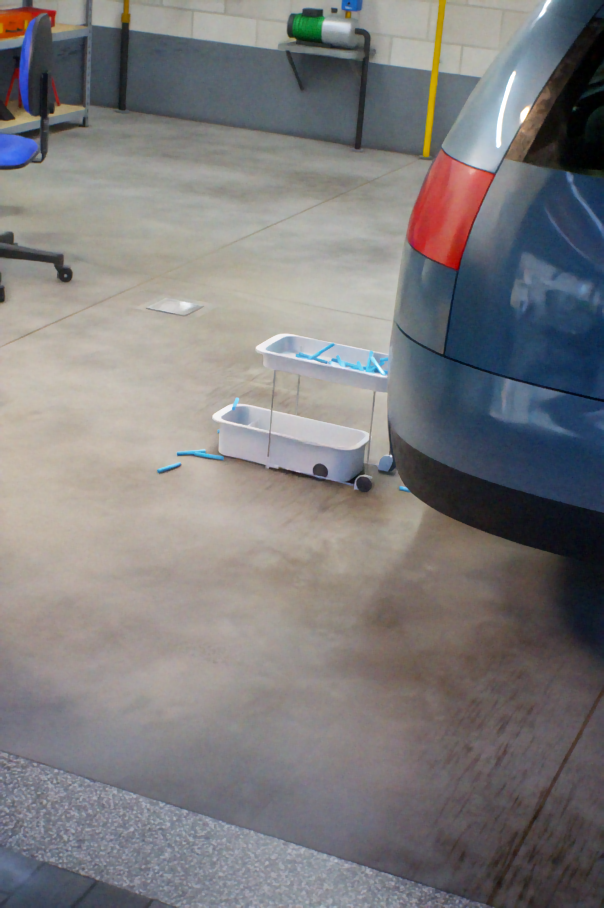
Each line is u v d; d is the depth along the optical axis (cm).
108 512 401.9
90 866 267.5
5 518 393.8
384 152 875.5
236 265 631.9
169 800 287.1
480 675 338.6
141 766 296.6
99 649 336.4
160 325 550.8
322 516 409.8
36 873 264.7
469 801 294.1
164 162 805.7
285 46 855.3
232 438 439.9
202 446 448.7
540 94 323.6
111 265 617.8
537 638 356.3
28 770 292.5
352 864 273.6
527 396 322.6
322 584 373.2
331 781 296.6
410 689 330.8
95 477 422.1
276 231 689.0
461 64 851.9
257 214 715.8
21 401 471.0
